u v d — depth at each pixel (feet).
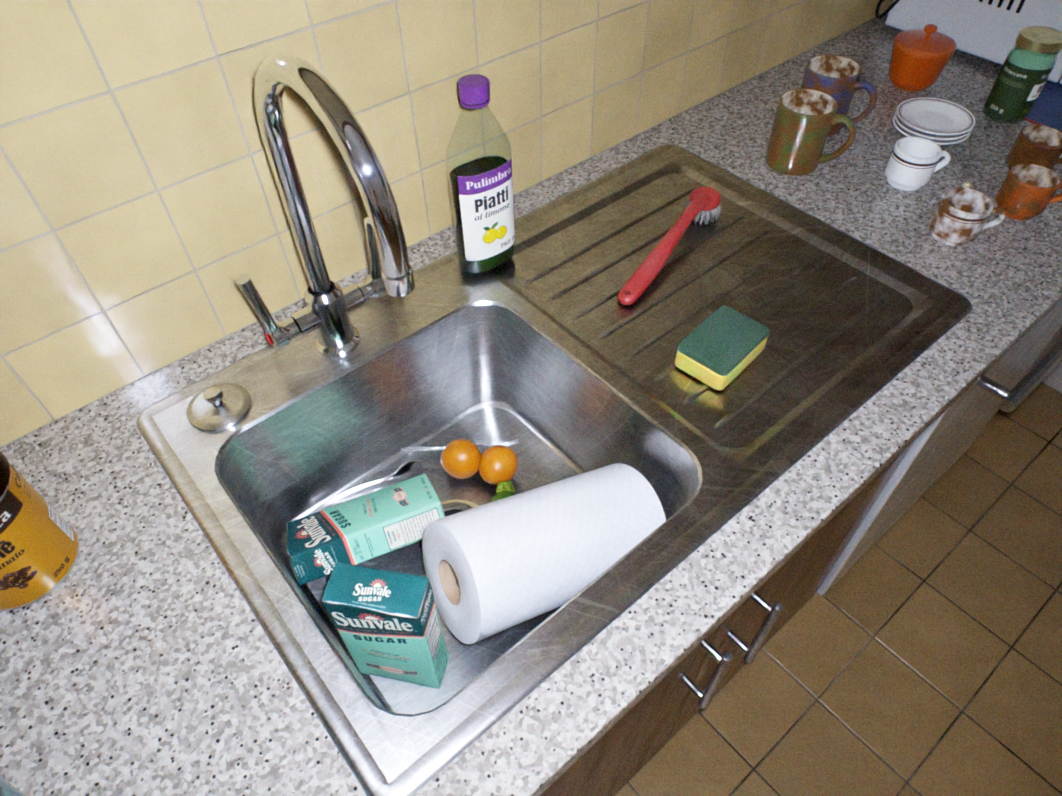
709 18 3.593
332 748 1.832
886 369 2.628
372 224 1.784
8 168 2.020
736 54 3.912
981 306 2.857
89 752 1.837
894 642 4.981
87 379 2.548
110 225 2.291
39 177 2.083
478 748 1.825
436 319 2.857
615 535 2.393
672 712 3.561
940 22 4.231
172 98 2.192
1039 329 3.903
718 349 2.591
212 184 2.430
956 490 5.777
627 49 3.344
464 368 3.112
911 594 5.208
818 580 4.421
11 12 1.827
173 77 2.159
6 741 1.858
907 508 5.134
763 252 3.125
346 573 2.118
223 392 2.589
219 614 2.073
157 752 1.834
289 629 2.031
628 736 3.075
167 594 2.117
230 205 2.516
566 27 3.031
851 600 5.187
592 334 2.814
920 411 2.514
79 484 2.380
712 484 2.323
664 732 3.828
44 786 1.787
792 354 2.723
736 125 3.803
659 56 3.516
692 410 2.553
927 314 2.821
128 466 2.424
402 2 2.492
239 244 2.627
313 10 2.312
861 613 5.121
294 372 2.682
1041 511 5.636
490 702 1.888
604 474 2.555
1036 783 4.395
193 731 1.865
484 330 3.020
